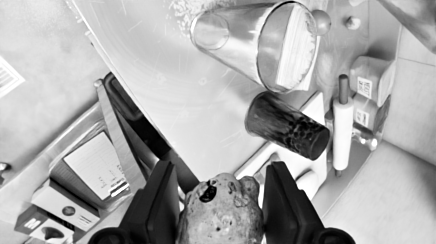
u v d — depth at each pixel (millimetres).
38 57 797
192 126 358
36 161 721
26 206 752
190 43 298
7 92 770
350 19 482
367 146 754
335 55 525
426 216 583
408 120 674
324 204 756
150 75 284
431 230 555
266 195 90
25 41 743
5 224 958
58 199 769
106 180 921
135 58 263
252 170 477
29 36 745
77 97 980
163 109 316
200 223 73
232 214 72
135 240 56
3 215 711
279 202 69
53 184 763
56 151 762
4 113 790
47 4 738
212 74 340
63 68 886
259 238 77
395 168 733
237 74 367
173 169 87
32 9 715
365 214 675
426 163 689
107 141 859
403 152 759
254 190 88
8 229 976
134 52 259
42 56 806
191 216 77
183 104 332
